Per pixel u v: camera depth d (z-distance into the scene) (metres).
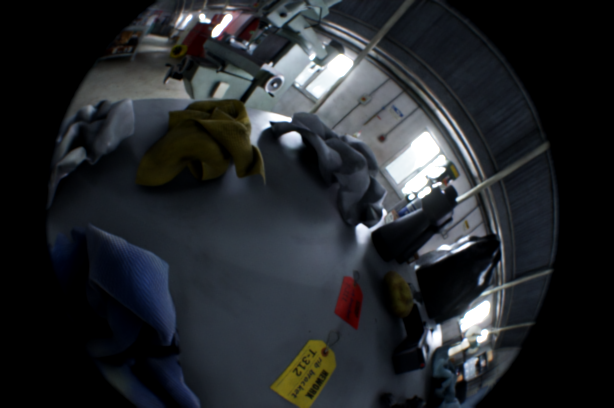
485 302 1.809
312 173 0.380
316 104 2.223
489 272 0.341
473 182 1.627
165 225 0.107
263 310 0.128
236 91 1.119
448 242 2.157
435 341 0.387
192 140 0.133
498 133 0.763
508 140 0.653
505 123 0.576
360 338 0.177
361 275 0.271
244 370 0.081
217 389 0.056
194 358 0.065
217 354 0.078
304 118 0.445
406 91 1.702
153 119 0.138
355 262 0.282
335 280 0.218
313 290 0.181
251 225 0.177
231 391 0.061
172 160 0.130
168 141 0.122
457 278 0.415
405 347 0.205
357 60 1.513
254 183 0.221
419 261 0.682
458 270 0.420
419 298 0.368
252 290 0.134
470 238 0.464
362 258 0.310
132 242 0.077
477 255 0.364
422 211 0.337
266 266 0.160
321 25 1.523
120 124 0.062
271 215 0.208
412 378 0.175
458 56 0.571
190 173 0.153
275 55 0.975
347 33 1.372
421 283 0.538
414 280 0.526
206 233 0.134
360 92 2.054
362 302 0.228
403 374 0.171
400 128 2.015
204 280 0.109
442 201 0.305
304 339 0.132
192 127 0.137
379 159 2.334
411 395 0.135
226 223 0.156
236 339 0.096
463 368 1.735
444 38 0.505
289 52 0.960
